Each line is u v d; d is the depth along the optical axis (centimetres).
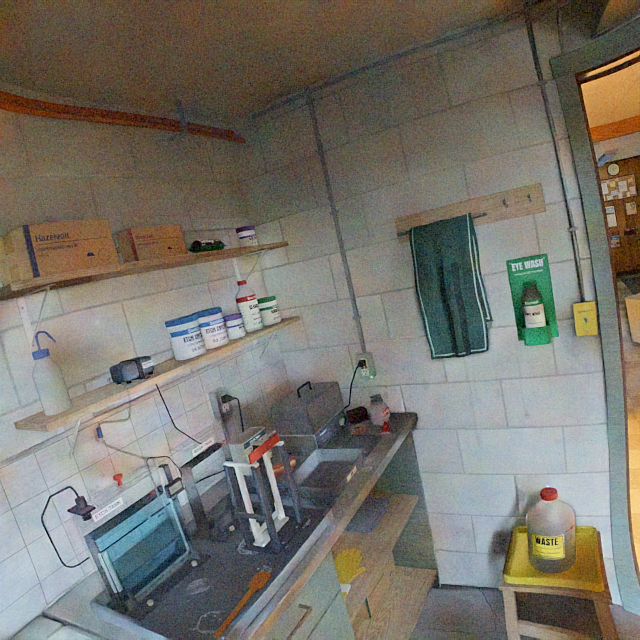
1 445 103.0
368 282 183.5
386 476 198.0
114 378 126.3
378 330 186.7
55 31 98.4
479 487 182.5
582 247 144.3
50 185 122.8
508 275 157.3
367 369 189.2
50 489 111.8
